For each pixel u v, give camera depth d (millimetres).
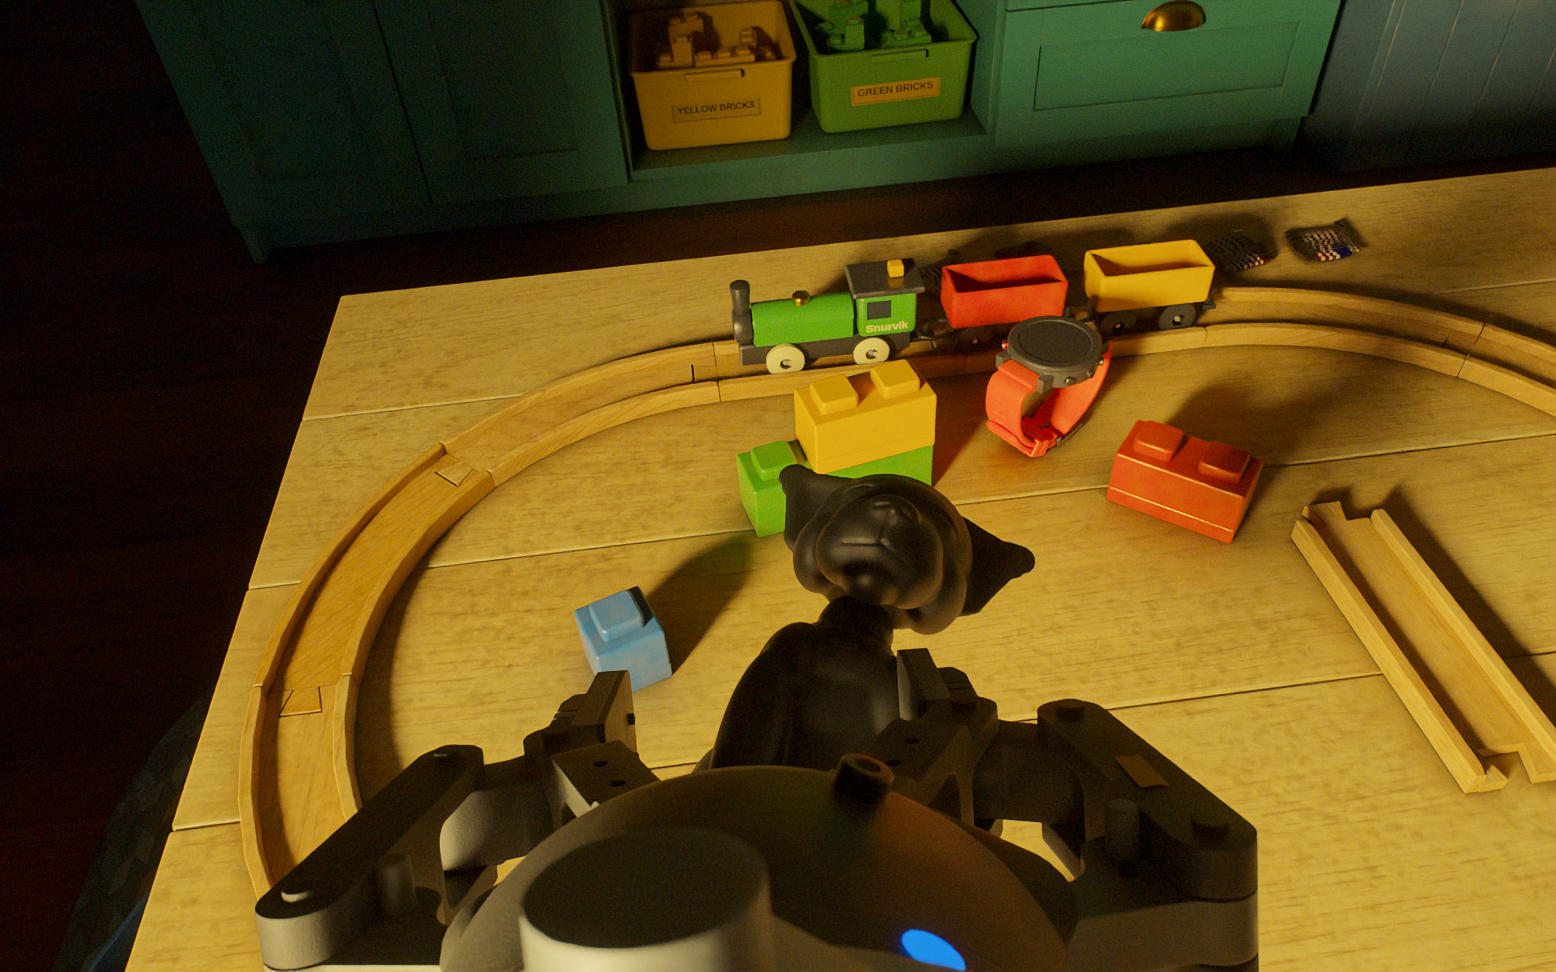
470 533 569
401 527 566
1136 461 538
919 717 211
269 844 438
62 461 1495
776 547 551
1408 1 1694
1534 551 524
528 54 1658
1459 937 393
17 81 2493
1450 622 486
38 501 1437
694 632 513
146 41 2635
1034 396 627
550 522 572
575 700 238
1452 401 606
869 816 110
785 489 310
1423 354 624
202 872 437
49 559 1357
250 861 426
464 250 1848
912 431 542
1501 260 703
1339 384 621
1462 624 479
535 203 1884
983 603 290
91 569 1341
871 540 264
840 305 620
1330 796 436
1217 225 751
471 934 111
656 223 1881
